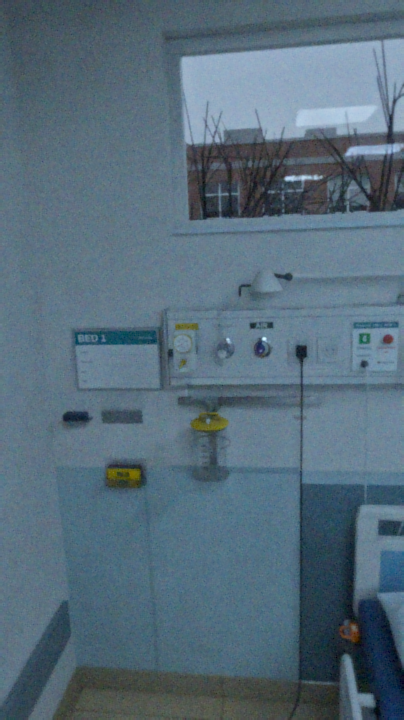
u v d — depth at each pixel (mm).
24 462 1818
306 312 1750
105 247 1861
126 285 1881
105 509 2086
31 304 1882
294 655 2124
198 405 1945
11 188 1747
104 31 1709
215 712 2132
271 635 2118
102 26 1706
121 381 1949
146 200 1808
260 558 2049
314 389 1879
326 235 1761
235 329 1791
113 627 2202
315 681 2138
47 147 1811
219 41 1728
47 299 1928
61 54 1740
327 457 1928
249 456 1964
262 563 2053
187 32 1702
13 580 1734
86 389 1973
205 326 1802
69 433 2034
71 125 1785
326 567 2019
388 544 1807
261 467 1963
